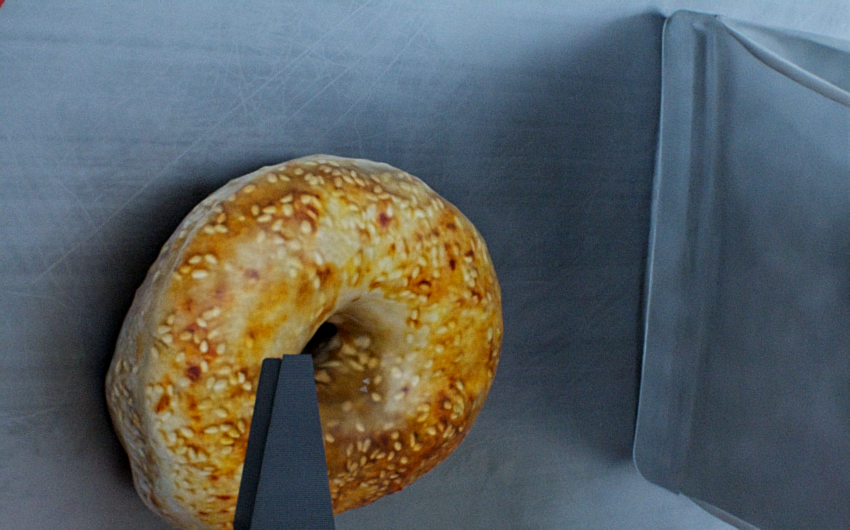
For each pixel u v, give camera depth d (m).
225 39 0.401
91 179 0.388
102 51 0.382
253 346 0.380
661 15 0.487
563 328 0.490
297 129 0.420
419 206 0.408
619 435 0.514
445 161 0.450
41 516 0.399
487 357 0.430
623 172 0.491
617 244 0.496
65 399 0.396
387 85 0.433
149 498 0.400
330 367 0.415
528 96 0.463
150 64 0.391
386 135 0.437
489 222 0.464
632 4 0.479
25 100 0.373
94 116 0.385
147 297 0.387
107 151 0.389
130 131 0.391
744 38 0.457
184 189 0.404
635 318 0.507
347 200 0.394
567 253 0.484
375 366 0.419
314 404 0.172
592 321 0.496
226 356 0.378
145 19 0.387
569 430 0.501
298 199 0.387
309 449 0.163
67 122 0.381
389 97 0.434
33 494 0.396
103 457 0.406
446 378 0.424
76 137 0.383
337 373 0.415
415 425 0.419
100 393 0.402
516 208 0.469
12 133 0.373
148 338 0.384
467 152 0.454
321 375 0.411
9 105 0.371
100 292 0.396
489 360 0.431
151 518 0.418
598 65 0.476
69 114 0.381
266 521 0.150
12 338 0.384
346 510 0.426
